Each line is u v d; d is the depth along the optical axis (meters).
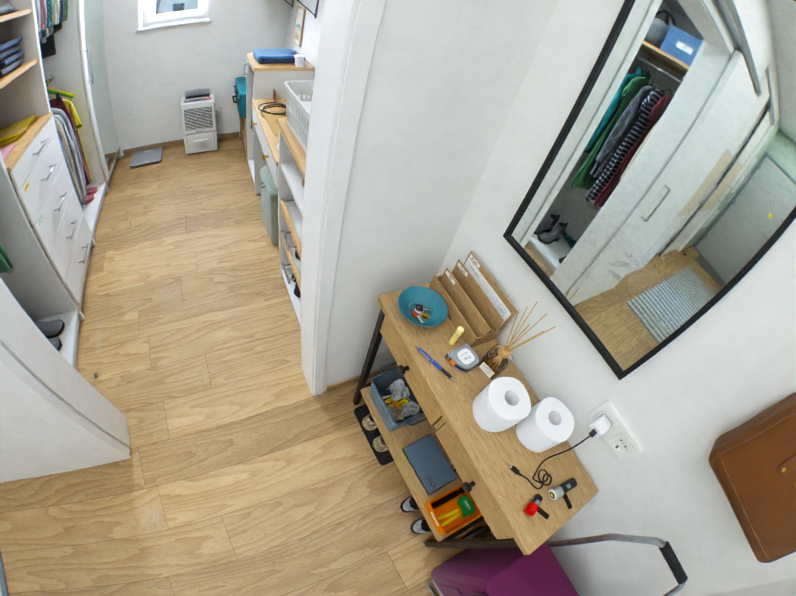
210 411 1.326
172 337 1.487
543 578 0.694
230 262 1.890
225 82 2.387
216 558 0.946
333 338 1.200
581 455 0.775
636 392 0.617
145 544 0.868
